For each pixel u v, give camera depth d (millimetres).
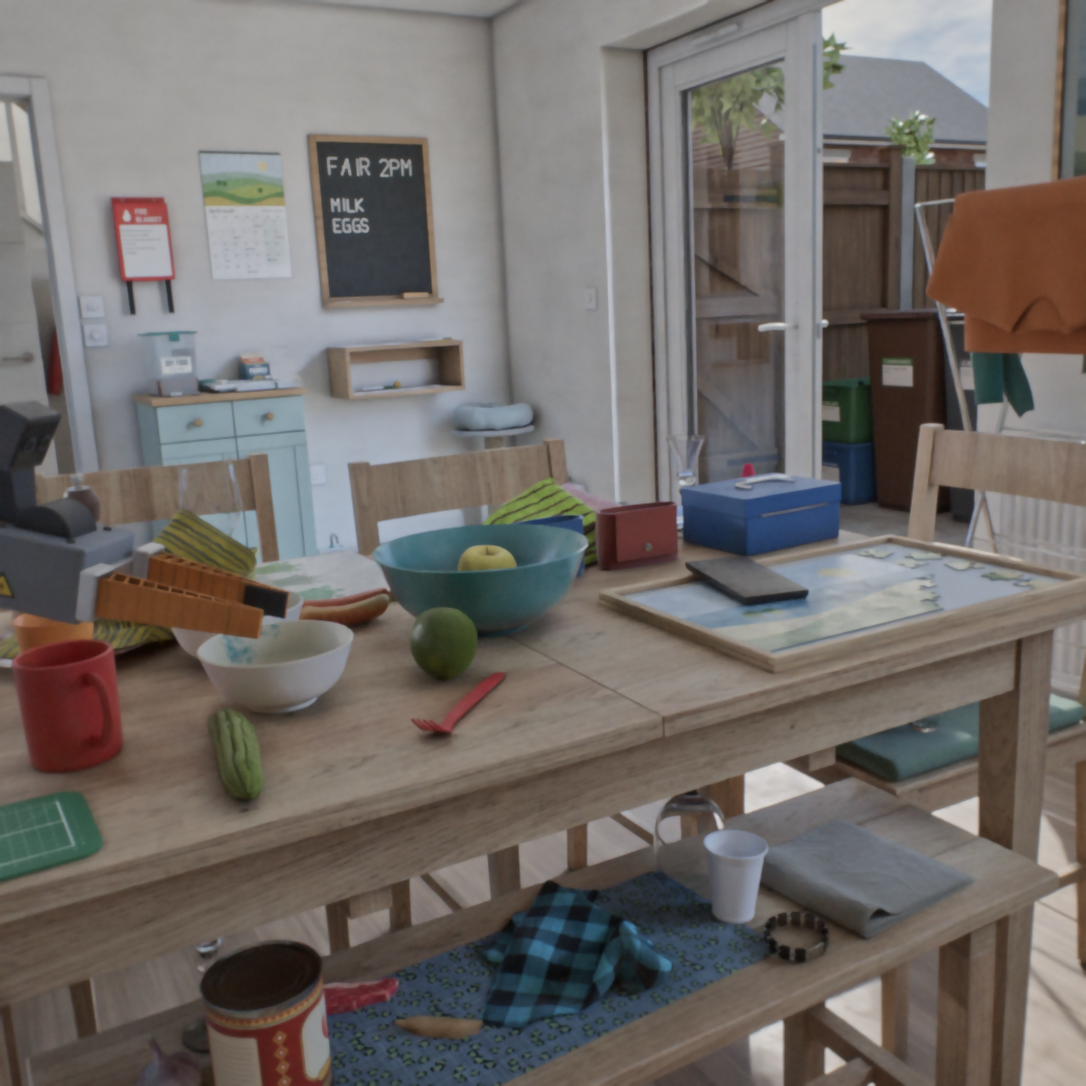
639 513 1553
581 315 4547
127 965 853
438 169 4855
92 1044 1050
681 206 4241
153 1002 1849
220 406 4114
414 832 961
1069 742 1693
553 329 4767
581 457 4713
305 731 1014
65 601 736
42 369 5507
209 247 4425
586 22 4209
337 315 4734
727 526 1633
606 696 1066
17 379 5470
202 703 1102
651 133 4301
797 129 3624
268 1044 905
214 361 4510
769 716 1150
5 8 3953
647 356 4485
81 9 4072
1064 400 2652
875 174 6124
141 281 4308
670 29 3944
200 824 836
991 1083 1487
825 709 1189
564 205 4541
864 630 1211
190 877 867
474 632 1133
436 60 4772
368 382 4850
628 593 1407
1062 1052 1623
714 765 1122
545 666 1164
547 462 2048
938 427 1985
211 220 4413
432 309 4945
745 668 1127
